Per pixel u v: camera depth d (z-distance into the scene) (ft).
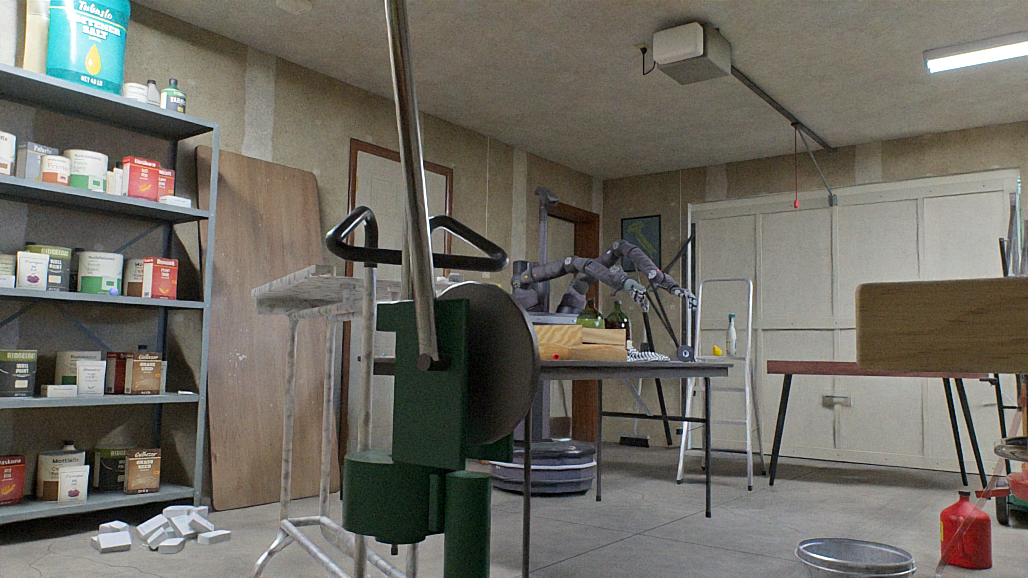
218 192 13.048
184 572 8.563
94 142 11.791
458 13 12.548
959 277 18.054
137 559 9.058
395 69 2.074
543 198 14.721
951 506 9.709
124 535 9.515
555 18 12.662
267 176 13.941
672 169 22.486
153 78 12.573
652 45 13.670
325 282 5.675
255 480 12.428
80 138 11.629
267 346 13.158
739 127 18.341
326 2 12.249
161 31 12.711
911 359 1.046
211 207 11.859
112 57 10.985
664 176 22.760
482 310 2.040
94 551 9.379
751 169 21.175
